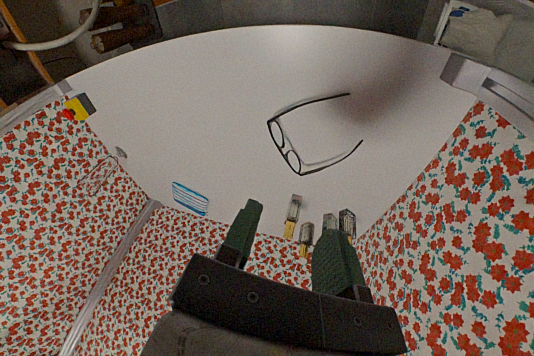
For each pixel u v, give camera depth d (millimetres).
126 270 642
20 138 278
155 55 244
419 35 522
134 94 326
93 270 552
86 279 518
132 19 707
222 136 365
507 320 76
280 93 256
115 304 542
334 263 91
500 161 119
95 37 577
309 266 639
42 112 321
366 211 423
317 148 319
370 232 468
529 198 84
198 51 229
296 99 256
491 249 117
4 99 382
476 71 112
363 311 55
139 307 544
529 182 85
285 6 639
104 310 521
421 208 263
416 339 181
